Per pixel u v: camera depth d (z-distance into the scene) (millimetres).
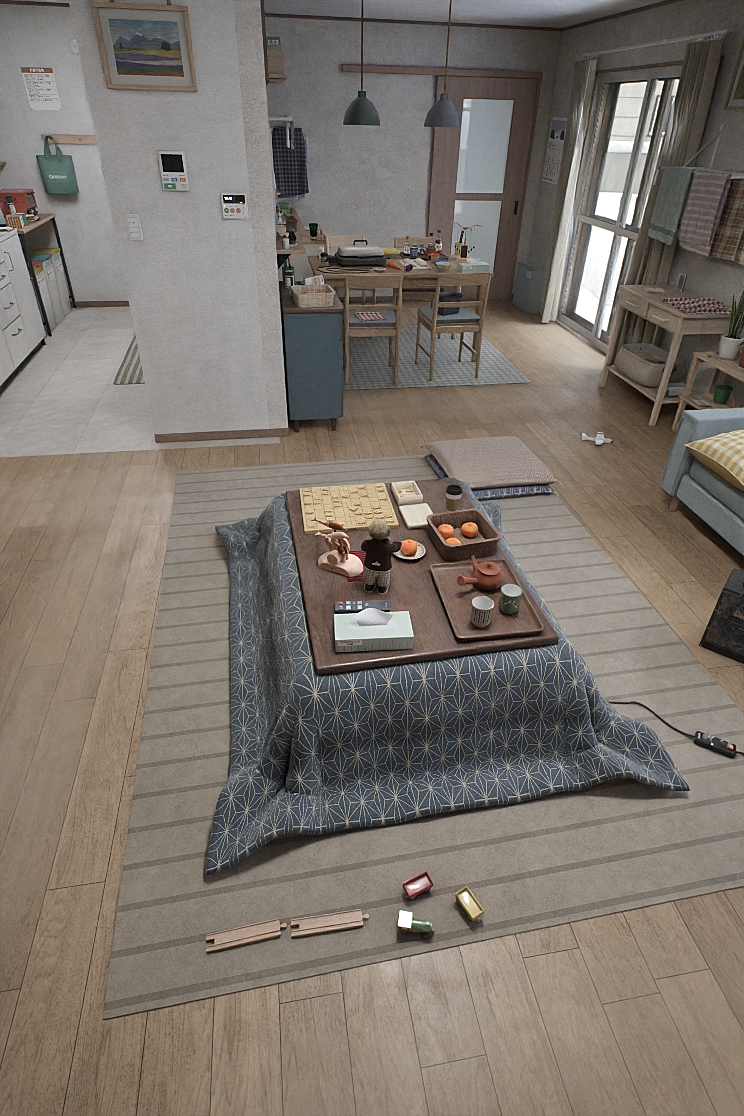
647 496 3457
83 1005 1439
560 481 3579
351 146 6061
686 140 4081
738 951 1563
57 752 2001
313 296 3574
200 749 2019
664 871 1723
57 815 1823
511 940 1573
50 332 5607
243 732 2034
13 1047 1372
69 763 1969
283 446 3875
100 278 6356
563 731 1943
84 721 2105
